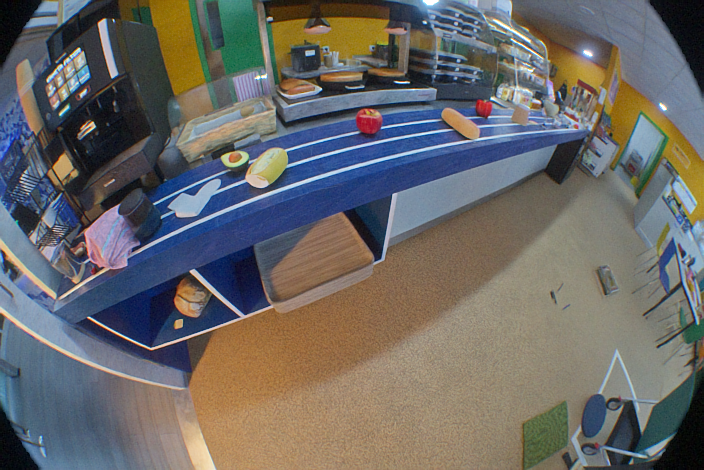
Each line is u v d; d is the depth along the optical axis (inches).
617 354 26.60
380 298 50.40
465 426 29.95
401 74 35.16
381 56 88.62
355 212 40.82
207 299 31.69
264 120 27.34
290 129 29.68
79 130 10.44
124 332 20.85
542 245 57.58
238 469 24.42
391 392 36.84
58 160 10.55
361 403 35.71
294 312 48.61
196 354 40.60
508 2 27.17
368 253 33.68
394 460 27.28
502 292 48.85
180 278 33.18
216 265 27.35
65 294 10.95
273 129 29.22
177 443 25.13
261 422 32.44
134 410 27.02
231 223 17.20
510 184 72.47
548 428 22.86
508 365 36.78
